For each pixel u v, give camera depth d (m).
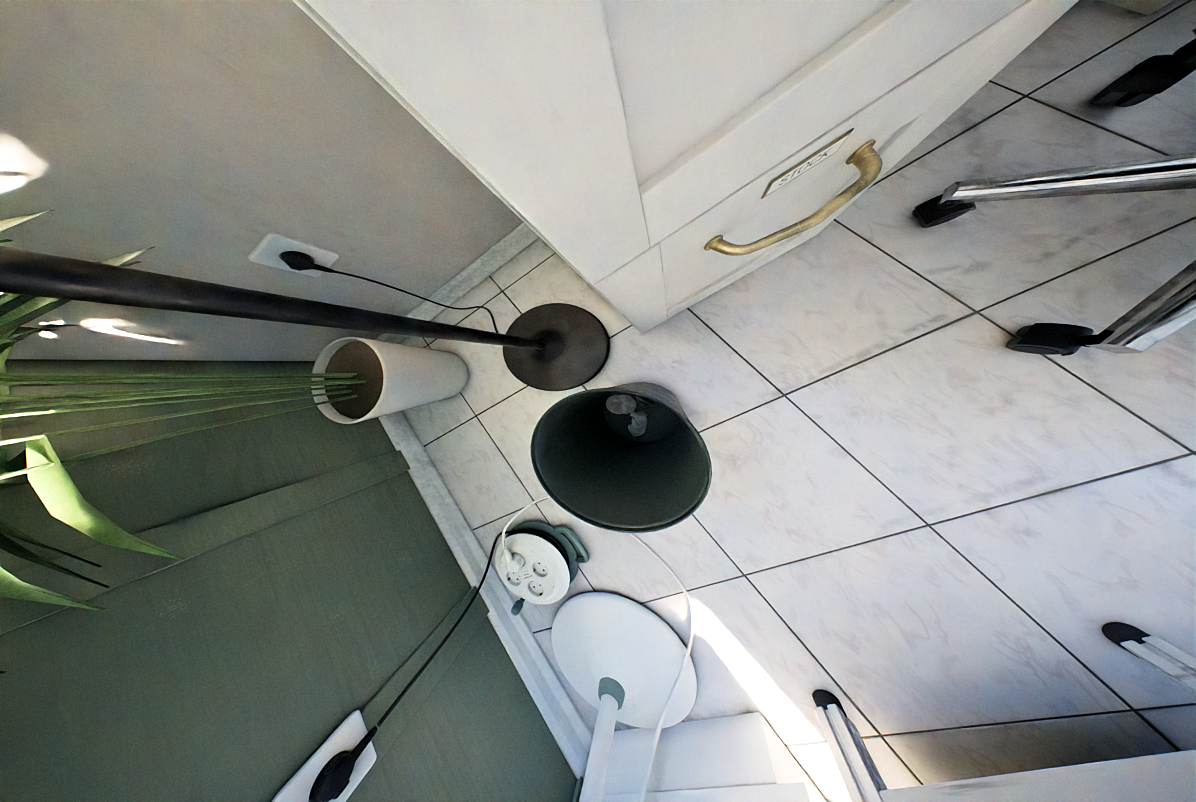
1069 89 0.364
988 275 0.379
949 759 0.362
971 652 0.361
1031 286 0.365
